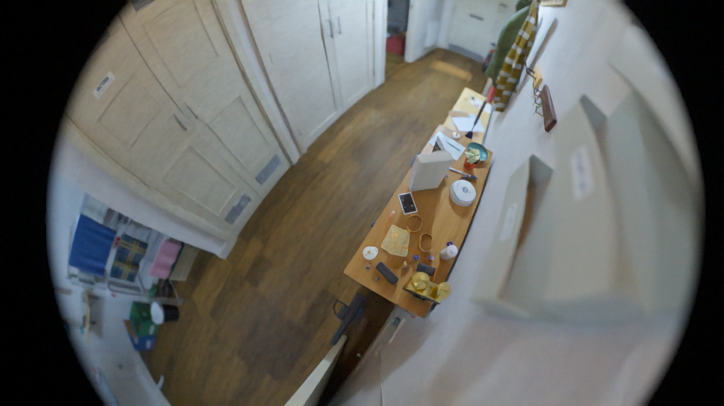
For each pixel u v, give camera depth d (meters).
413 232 0.639
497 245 0.273
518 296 0.222
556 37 0.295
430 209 0.680
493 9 1.631
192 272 1.314
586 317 0.087
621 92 0.078
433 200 0.693
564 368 0.084
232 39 0.545
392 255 0.622
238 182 1.221
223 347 1.091
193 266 1.336
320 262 1.399
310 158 1.745
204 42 0.431
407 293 0.577
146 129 0.419
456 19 2.205
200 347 1.052
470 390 0.184
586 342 0.079
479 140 1.265
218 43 0.502
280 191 1.618
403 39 2.593
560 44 0.270
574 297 0.085
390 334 0.884
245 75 0.789
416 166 0.578
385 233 0.648
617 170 0.100
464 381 0.211
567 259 0.112
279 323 1.218
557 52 0.297
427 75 2.362
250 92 0.902
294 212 1.544
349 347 1.175
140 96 0.300
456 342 0.320
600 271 0.070
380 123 1.914
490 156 0.781
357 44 1.413
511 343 0.183
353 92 1.896
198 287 1.267
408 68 2.433
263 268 1.369
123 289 0.747
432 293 0.466
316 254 1.421
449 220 0.665
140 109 0.335
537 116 0.418
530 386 0.106
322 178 1.661
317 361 1.125
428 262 0.607
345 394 0.821
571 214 0.126
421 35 2.224
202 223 1.028
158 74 0.327
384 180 1.652
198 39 0.391
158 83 0.355
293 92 1.219
